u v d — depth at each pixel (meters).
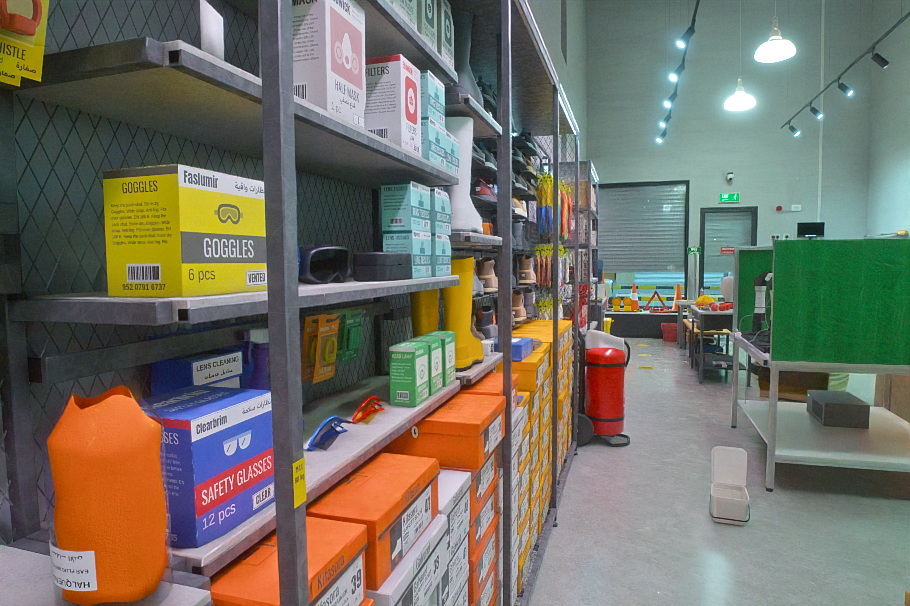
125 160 0.915
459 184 1.811
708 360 6.415
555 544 2.727
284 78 0.586
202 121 0.914
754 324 4.078
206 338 1.031
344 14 1.057
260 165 1.300
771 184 9.721
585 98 10.279
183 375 0.942
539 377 2.416
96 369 0.814
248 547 0.774
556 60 6.318
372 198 1.815
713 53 9.830
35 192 0.799
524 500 2.248
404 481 1.060
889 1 8.446
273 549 0.803
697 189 10.073
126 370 0.956
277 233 0.594
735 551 2.626
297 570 0.620
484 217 2.983
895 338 3.028
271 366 0.608
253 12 1.187
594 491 3.356
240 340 1.123
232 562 0.771
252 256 0.807
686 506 3.127
